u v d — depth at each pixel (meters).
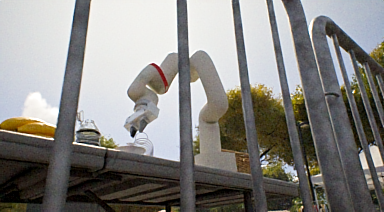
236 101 34.014
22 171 0.766
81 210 2.177
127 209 33.102
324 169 0.526
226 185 0.948
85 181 0.922
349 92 0.777
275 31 0.549
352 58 0.915
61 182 0.194
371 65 1.026
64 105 0.214
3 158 0.570
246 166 1.261
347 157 0.616
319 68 0.715
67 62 0.231
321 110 0.561
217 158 1.035
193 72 1.157
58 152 0.200
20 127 0.674
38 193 0.927
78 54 0.234
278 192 1.136
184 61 0.328
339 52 0.826
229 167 1.028
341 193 0.499
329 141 0.536
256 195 0.350
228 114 32.845
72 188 0.980
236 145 30.860
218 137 1.104
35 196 0.986
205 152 1.071
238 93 32.913
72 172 0.671
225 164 1.031
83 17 0.249
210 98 1.055
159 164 0.776
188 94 0.312
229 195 1.219
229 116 31.721
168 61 1.163
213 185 0.943
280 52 0.531
